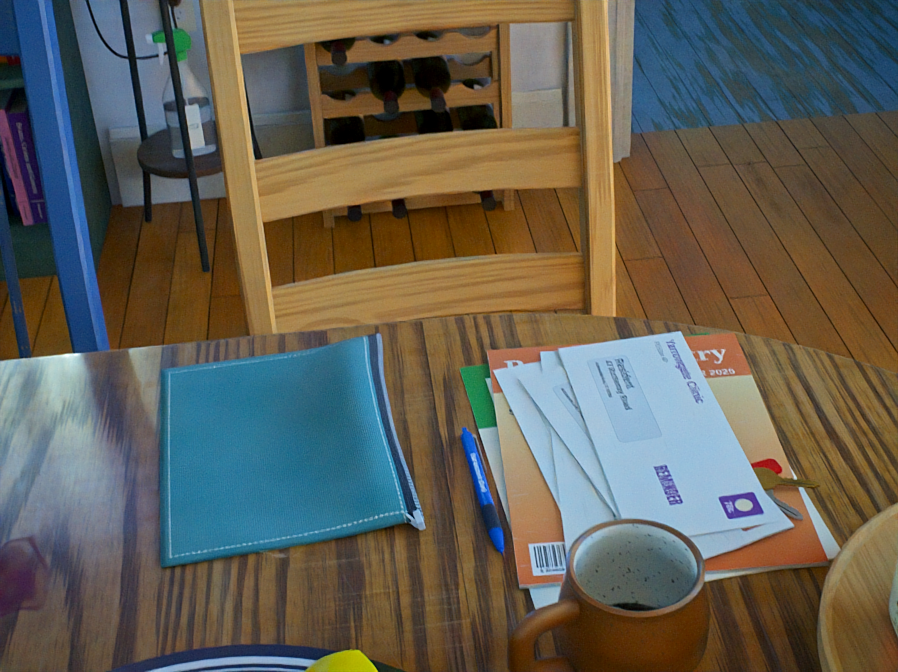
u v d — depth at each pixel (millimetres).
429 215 2848
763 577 883
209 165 2615
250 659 757
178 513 957
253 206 1338
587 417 1019
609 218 1396
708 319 2471
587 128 1357
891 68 3394
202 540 932
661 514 921
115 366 1121
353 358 1070
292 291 1400
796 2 3809
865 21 3668
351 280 1415
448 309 1447
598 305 1440
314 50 2598
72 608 886
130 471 1004
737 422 1014
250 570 910
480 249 2720
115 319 2559
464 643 847
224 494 974
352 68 2840
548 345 1119
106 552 931
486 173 1387
